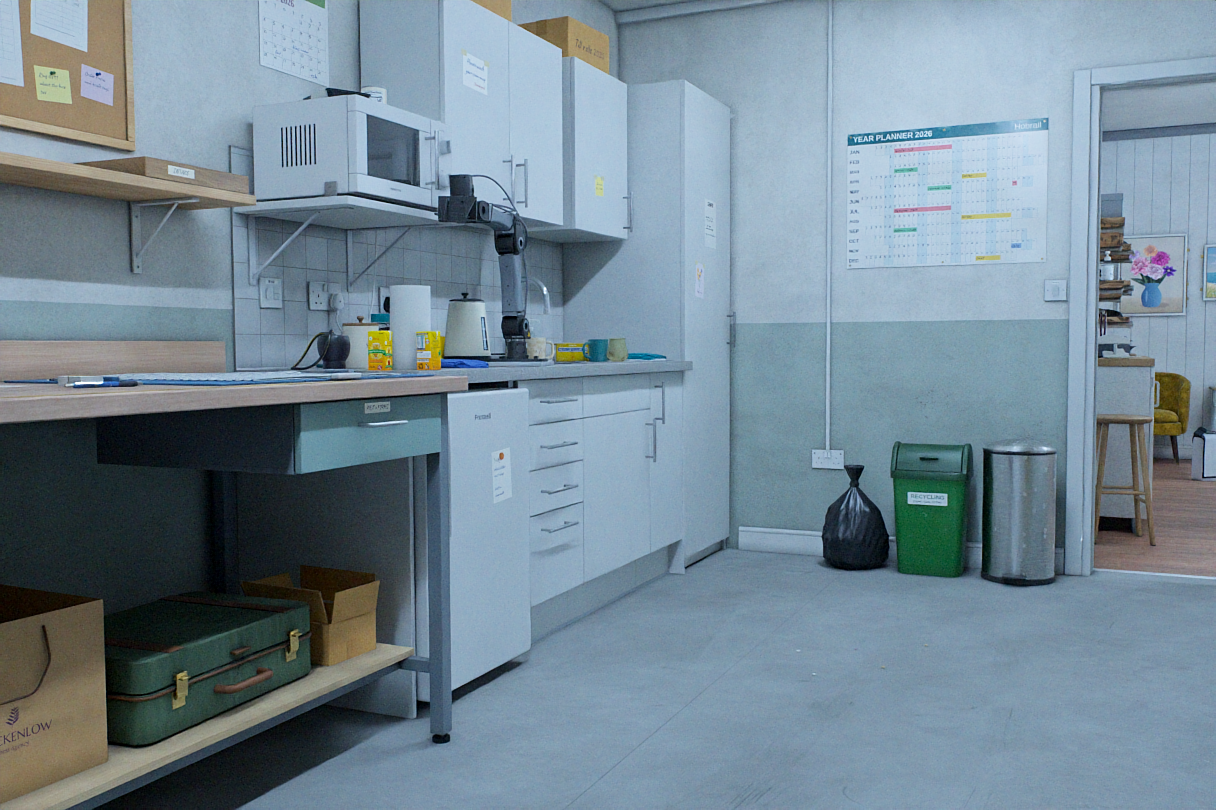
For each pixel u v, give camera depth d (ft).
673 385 14.778
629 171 15.360
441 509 8.629
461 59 11.348
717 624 12.454
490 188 11.924
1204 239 29.845
